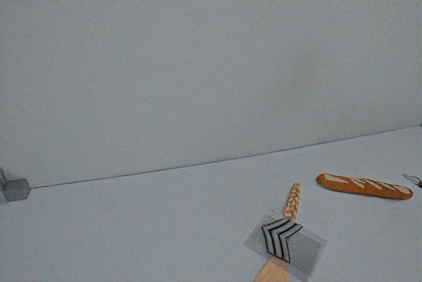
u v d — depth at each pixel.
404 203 0.488
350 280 0.324
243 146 0.548
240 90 0.458
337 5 0.436
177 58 0.375
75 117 0.360
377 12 0.487
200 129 0.472
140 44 0.341
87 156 0.405
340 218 0.430
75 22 0.291
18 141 0.342
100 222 0.359
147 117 0.412
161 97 0.402
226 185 0.476
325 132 0.655
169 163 0.489
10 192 0.352
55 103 0.336
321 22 0.443
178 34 0.355
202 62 0.396
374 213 0.451
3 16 0.259
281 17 0.405
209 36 0.375
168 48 0.361
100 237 0.337
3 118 0.316
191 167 0.511
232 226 0.391
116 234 0.346
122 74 0.355
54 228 0.335
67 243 0.319
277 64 0.458
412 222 0.441
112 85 0.357
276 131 0.565
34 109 0.327
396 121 0.819
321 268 0.337
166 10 0.328
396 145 0.736
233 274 0.317
